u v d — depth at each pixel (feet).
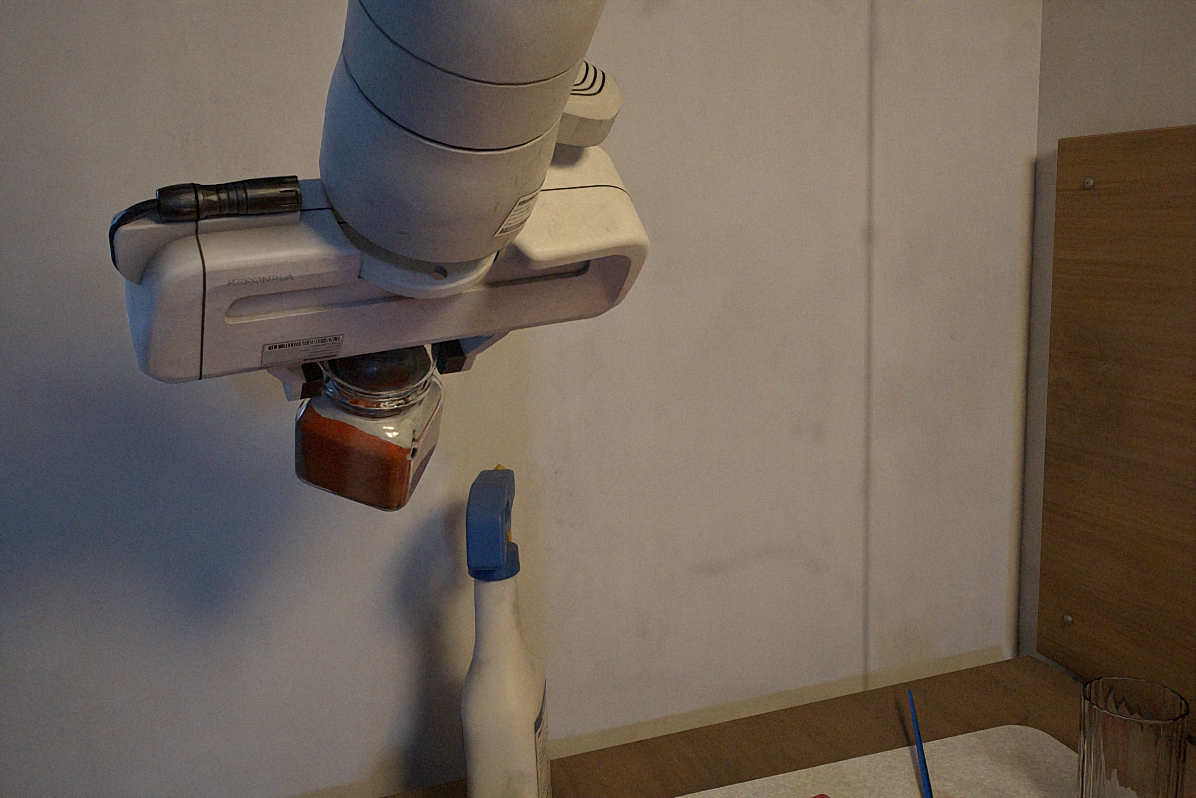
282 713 2.629
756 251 2.862
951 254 3.080
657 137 2.711
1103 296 2.835
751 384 2.926
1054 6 2.997
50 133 2.245
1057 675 3.074
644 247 1.320
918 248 3.037
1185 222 2.564
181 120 2.327
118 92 2.276
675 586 2.951
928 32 2.930
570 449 2.774
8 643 2.386
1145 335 2.713
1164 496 2.705
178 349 1.169
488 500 2.179
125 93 2.280
